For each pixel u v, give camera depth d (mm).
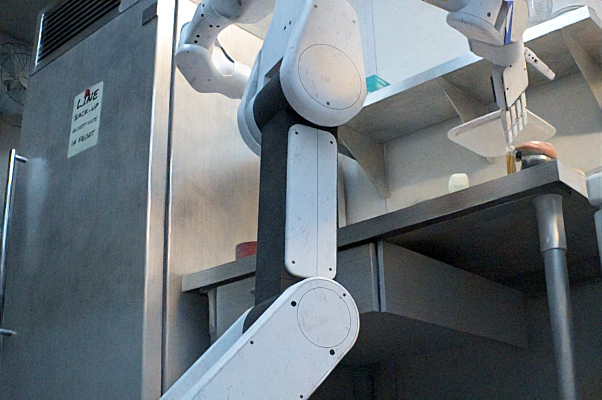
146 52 2260
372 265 1694
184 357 2028
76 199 2312
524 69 1504
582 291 2107
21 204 2538
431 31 2681
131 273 2045
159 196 2106
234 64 2094
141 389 1909
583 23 2038
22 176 2581
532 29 2056
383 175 2648
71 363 2132
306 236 1372
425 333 1929
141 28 2313
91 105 2388
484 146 1827
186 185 2188
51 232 2364
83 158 2343
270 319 1244
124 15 2401
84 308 2150
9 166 2535
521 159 1621
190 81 2052
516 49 1426
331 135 1467
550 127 1755
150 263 2026
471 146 1826
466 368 2284
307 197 1399
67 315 2199
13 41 4041
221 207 2266
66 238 2298
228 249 2244
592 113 2213
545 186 1500
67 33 2684
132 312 2003
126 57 2326
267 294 1364
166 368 1978
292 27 1518
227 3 1892
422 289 1784
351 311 1318
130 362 1961
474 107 2404
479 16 1319
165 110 2199
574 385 1380
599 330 2046
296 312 1269
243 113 1553
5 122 3901
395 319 1784
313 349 1262
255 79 1633
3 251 2437
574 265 2032
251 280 1915
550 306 1446
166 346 1997
